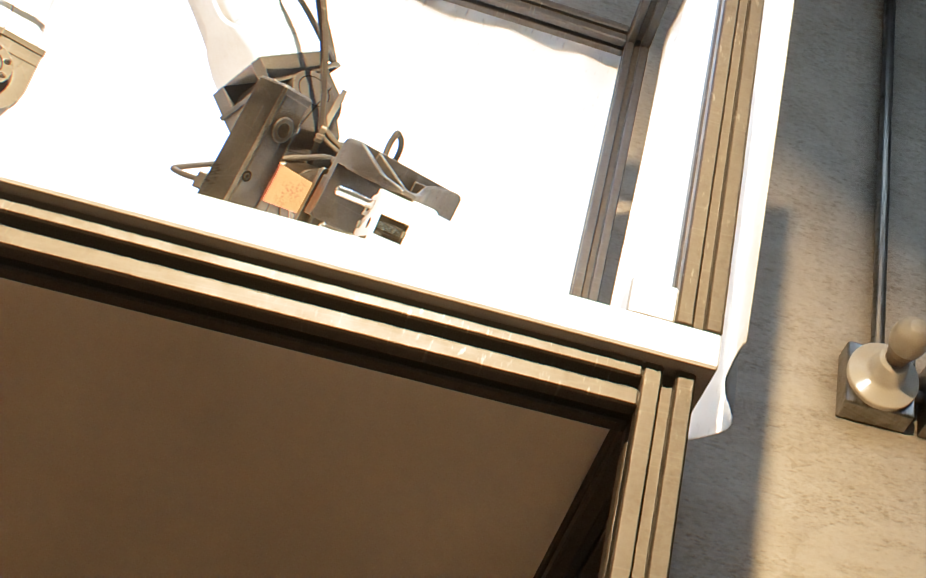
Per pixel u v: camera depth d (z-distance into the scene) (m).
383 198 0.934
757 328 2.160
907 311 2.289
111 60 1.565
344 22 1.729
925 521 2.053
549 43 1.838
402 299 0.809
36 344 0.863
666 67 1.737
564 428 0.905
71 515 1.020
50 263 0.750
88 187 0.767
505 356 0.812
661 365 0.849
